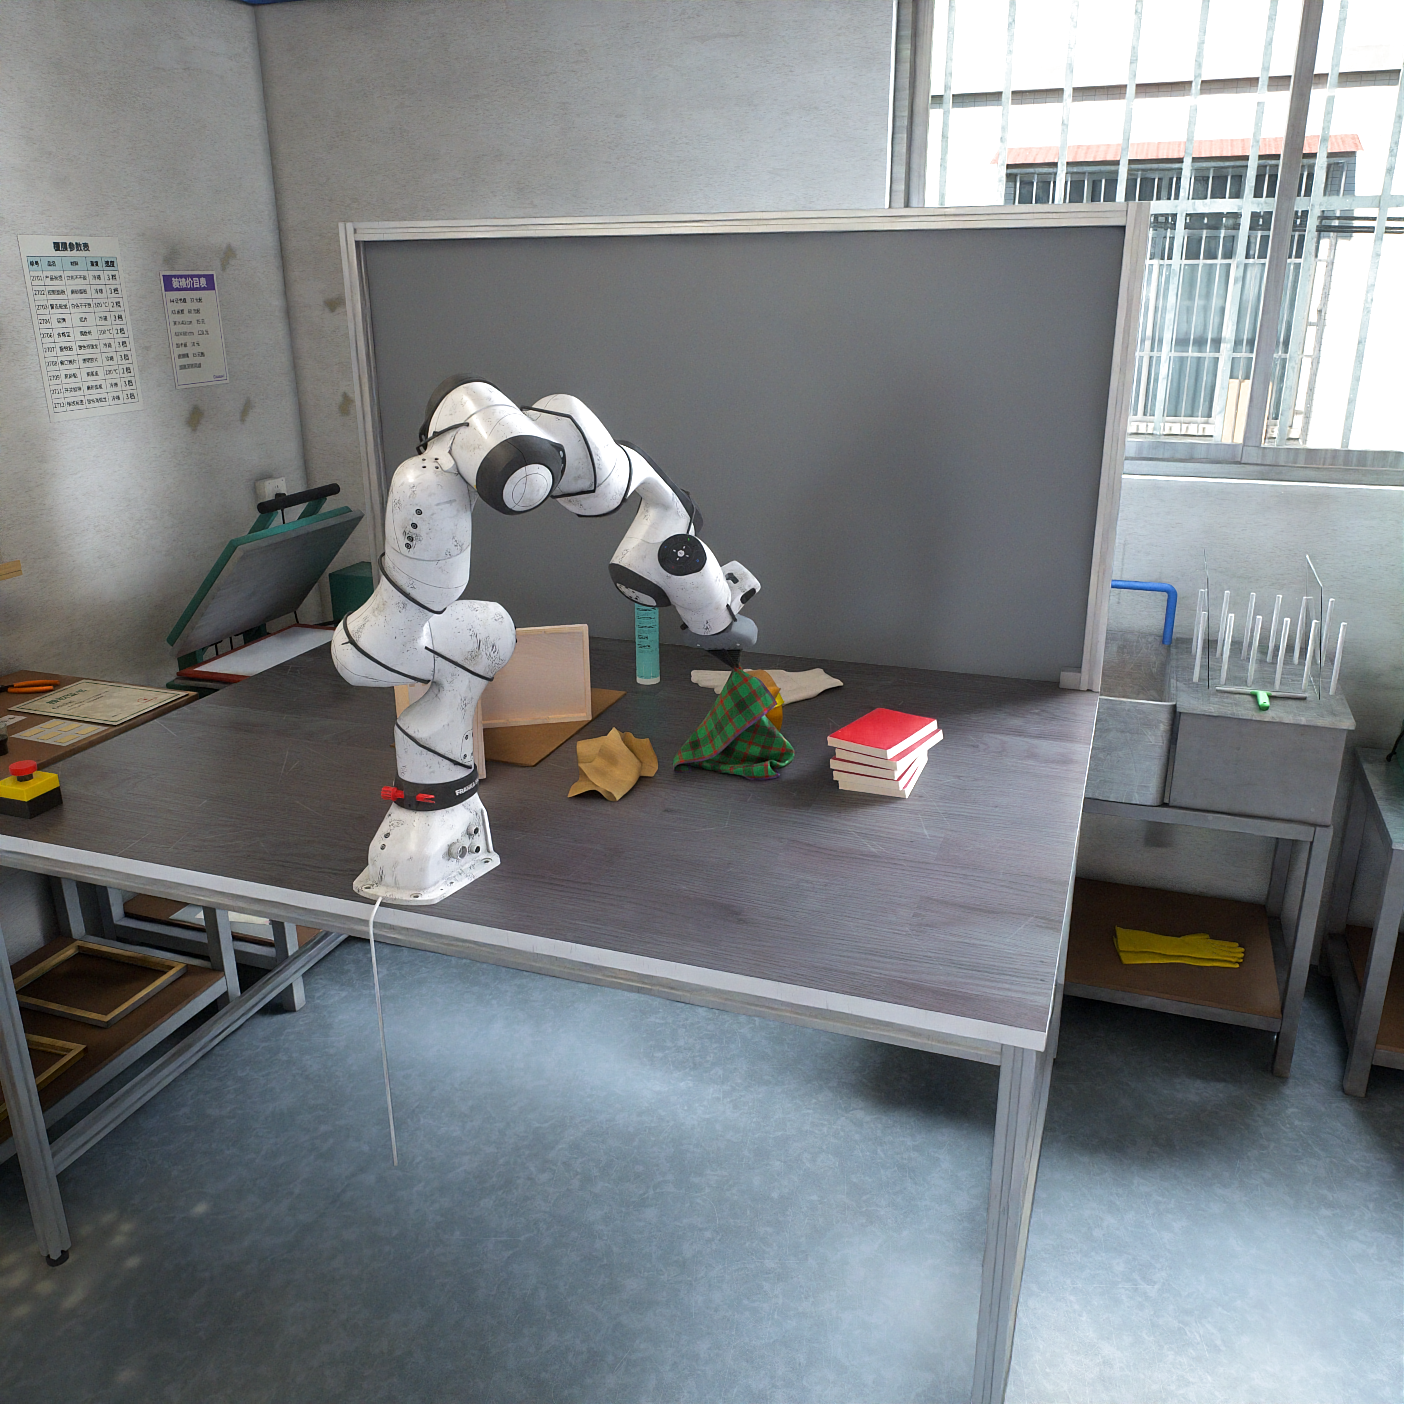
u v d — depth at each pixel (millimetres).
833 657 2736
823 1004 1491
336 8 3316
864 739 2052
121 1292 2209
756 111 3025
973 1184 2450
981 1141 2570
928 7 2905
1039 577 2524
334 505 3822
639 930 1624
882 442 2549
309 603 3905
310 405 3738
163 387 3233
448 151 3333
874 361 2503
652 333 2647
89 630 3087
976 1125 2618
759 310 2552
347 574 3515
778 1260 2266
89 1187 2464
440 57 3259
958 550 2564
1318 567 2907
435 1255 2285
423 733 1716
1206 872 3230
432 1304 2177
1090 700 2467
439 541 1543
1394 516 2819
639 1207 2398
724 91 3036
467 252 2737
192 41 3202
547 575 2923
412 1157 2539
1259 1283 2205
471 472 1500
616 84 3122
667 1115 2658
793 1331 2115
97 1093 2747
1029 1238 2312
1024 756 2188
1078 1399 1983
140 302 3131
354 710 2450
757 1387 2009
